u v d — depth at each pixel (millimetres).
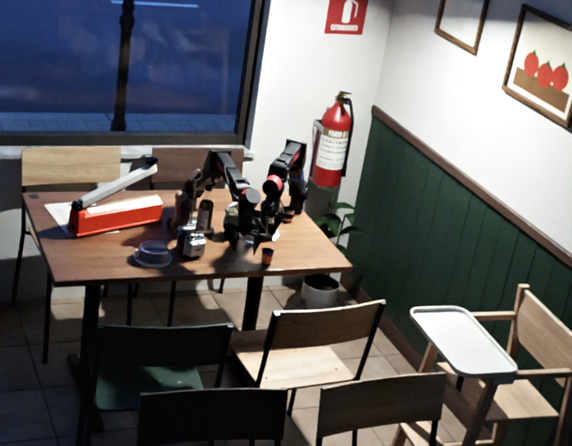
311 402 4472
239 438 3094
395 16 4914
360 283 5313
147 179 4861
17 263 4699
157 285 5143
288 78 4894
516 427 4125
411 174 4806
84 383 3844
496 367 3469
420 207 4740
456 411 4519
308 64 4900
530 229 3978
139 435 2981
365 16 4895
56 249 3797
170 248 3934
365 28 4926
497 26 4168
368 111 5139
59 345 4604
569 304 3800
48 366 4444
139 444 2989
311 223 4328
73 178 4633
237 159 4874
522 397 3709
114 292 5071
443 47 4538
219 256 3930
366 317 3678
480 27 4248
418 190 4751
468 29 4349
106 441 4035
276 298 5279
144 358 3360
